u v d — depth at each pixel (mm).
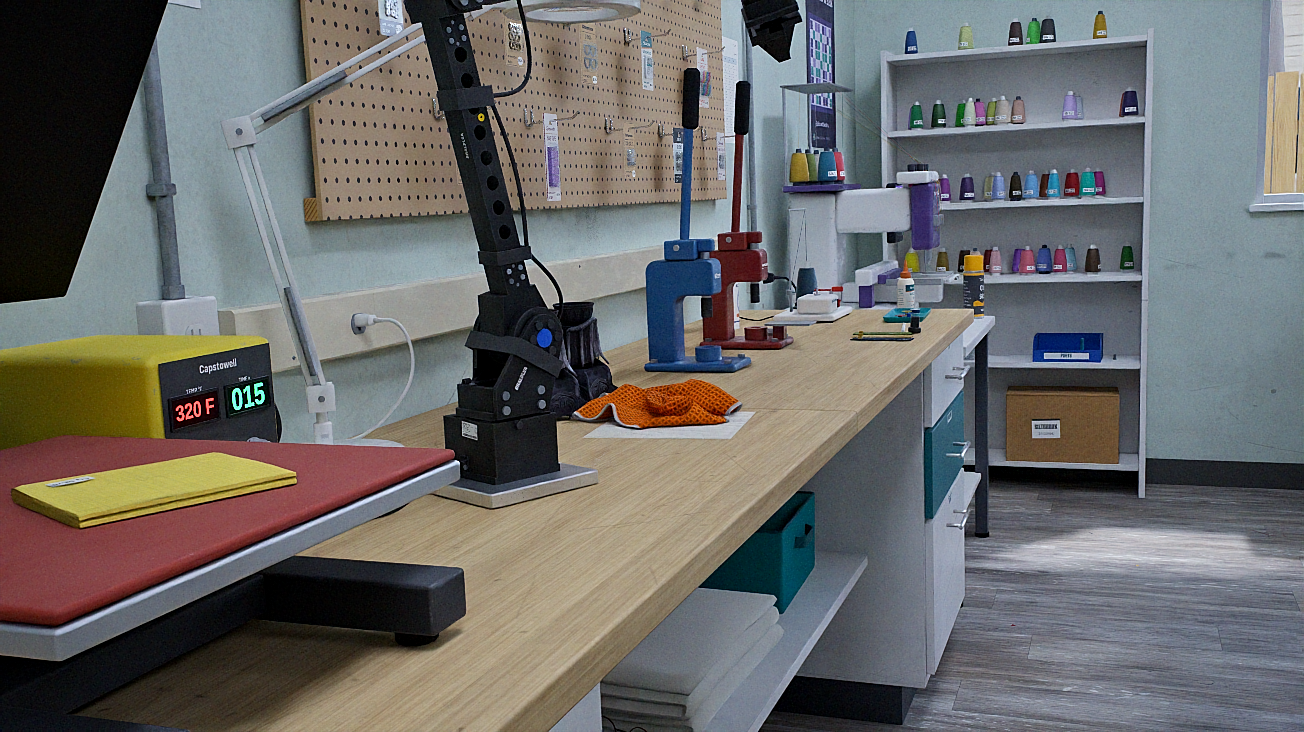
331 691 827
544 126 2157
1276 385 4631
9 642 595
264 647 916
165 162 1377
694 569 1109
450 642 909
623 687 1861
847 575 2579
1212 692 2875
